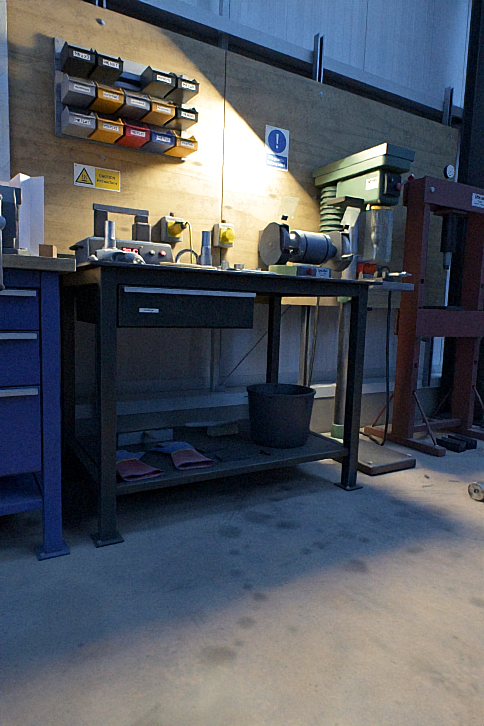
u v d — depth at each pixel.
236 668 1.035
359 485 2.121
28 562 1.427
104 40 2.045
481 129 3.307
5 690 0.958
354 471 2.099
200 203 2.355
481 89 3.298
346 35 2.996
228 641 1.118
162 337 2.610
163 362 2.630
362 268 2.774
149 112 2.033
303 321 2.805
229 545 1.567
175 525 1.697
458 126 3.618
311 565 1.461
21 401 1.377
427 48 3.361
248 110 2.428
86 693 0.957
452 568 1.470
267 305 2.932
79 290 1.933
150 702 0.940
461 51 3.539
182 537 1.611
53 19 1.938
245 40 2.448
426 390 3.486
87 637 1.116
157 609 1.227
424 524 1.769
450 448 2.734
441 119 3.516
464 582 1.396
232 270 1.692
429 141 3.114
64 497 1.908
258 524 1.726
